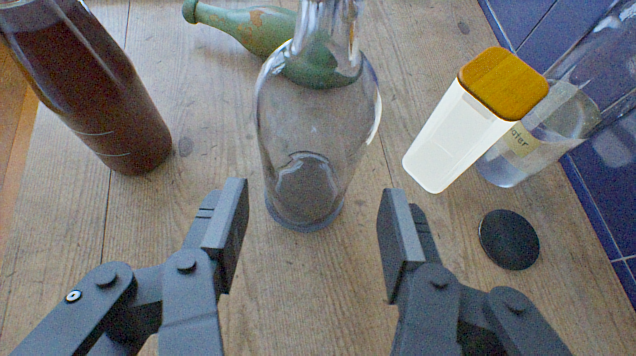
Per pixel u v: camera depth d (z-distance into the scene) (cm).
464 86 27.3
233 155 40.1
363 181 40.1
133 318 8.8
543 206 40.6
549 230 39.4
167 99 42.7
